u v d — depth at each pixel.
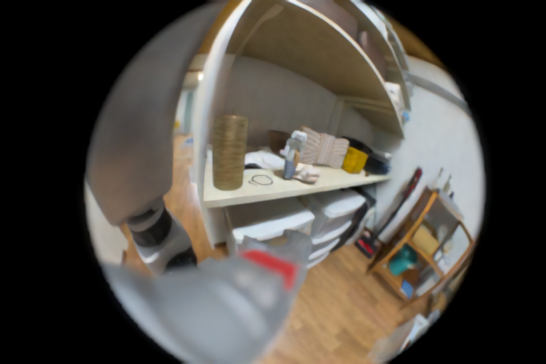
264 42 0.218
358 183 0.516
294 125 0.672
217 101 0.408
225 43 0.238
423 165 0.724
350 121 0.885
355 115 0.878
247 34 0.161
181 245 0.139
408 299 0.371
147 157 0.057
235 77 0.380
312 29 0.126
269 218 0.415
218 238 0.814
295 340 0.350
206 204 0.204
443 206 0.506
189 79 2.449
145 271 0.349
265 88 0.477
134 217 0.080
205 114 0.412
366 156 0.566
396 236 0.978
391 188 1.100
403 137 0.792
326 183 0.391
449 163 0.408
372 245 1.101
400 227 0.990
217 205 0.218
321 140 0.464
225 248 0.868
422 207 0.758
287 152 0.297
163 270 0.098
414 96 0.570
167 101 0.051
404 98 0.558
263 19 0.093
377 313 0.450
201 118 0.408
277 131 0.583
